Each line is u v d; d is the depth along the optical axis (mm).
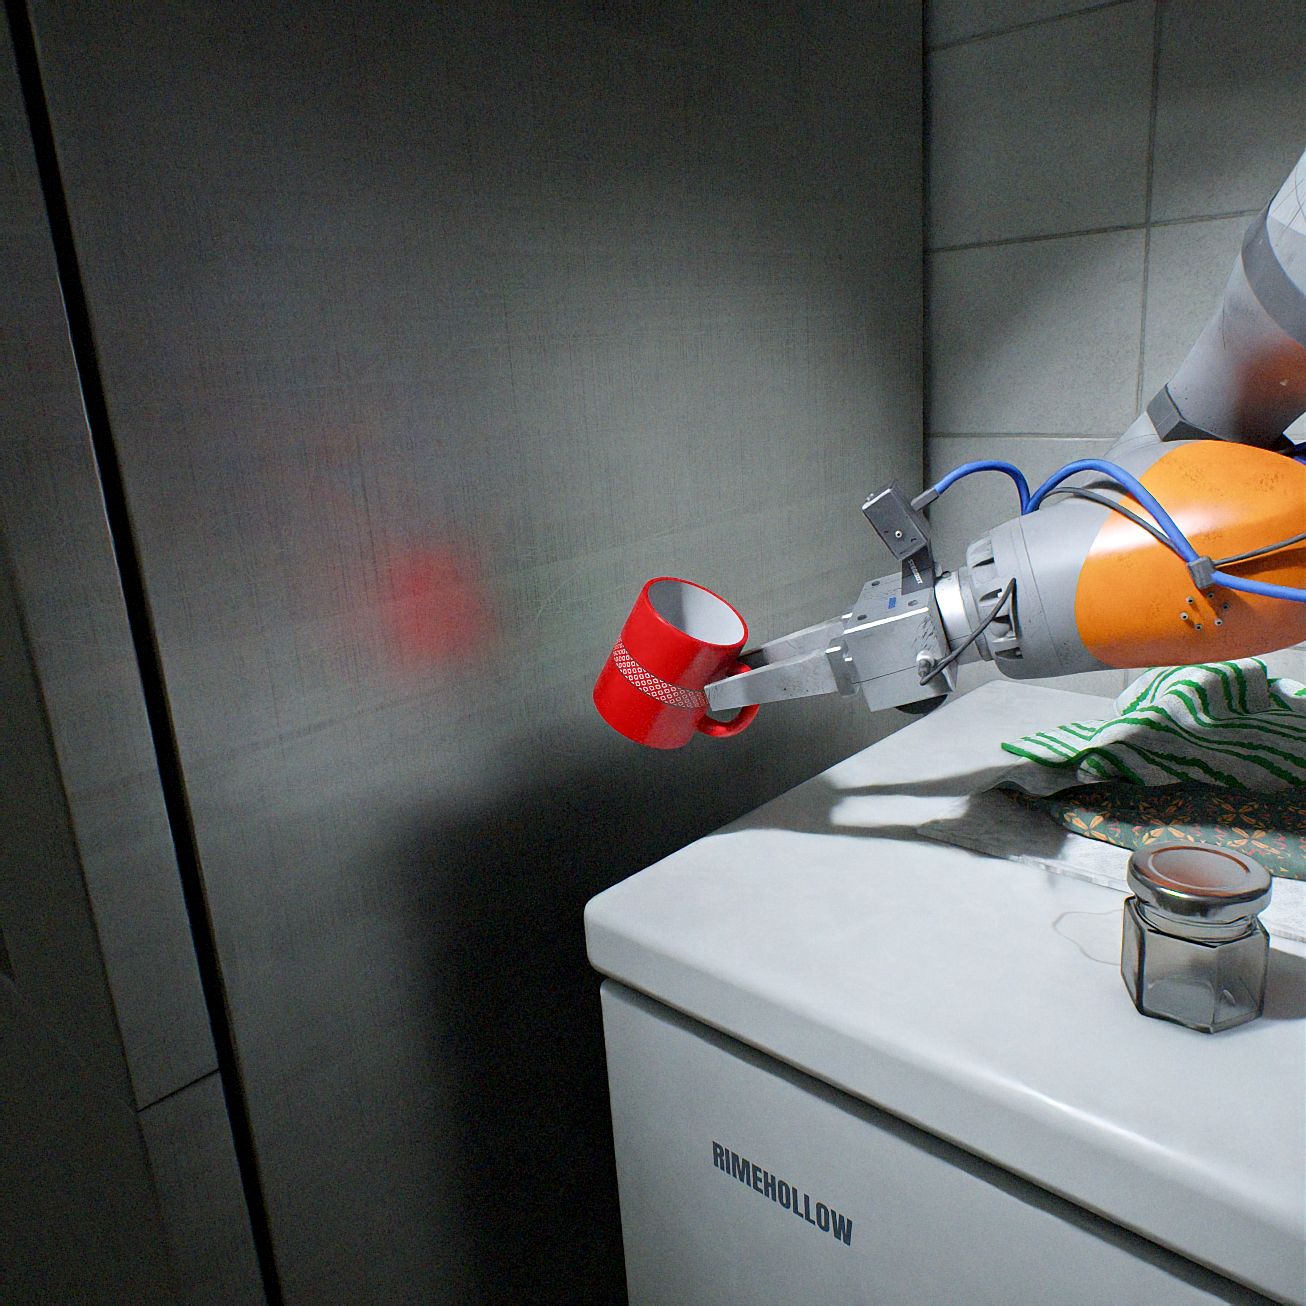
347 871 768
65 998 730
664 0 870
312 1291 796
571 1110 972
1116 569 620
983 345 1194
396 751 784
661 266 909
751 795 1103
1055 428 1162
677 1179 767
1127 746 852
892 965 646
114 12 586
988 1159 560
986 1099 549
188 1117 709
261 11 643
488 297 787
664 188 899
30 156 570
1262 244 558
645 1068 761
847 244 1092
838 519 1147
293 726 722
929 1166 602
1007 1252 579
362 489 735
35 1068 848
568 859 926
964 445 1238
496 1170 915
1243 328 589
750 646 1068
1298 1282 460
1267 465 601
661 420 934
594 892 955
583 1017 967
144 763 657
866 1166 636
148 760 658
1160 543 606
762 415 1032
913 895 724
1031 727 1007
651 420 925
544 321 827
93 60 582
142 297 617
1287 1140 490
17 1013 845
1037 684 1247
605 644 922
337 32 678
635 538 931
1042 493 686
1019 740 963
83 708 627
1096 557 626
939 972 636
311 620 721
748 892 742
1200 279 1033
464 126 753
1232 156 991
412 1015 828
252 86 645
